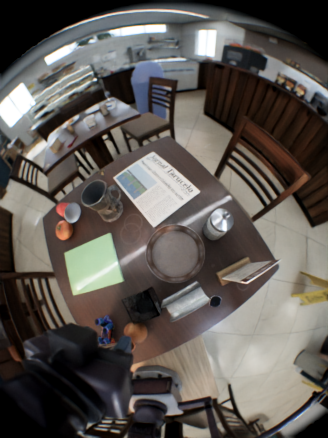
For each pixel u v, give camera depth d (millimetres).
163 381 322
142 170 500
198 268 391
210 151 1459
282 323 943
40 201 1401
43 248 1217
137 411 166
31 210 1377
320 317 868
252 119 1091
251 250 419
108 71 955
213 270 409
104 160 1116
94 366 57
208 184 484
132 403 216
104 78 1050
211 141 1512
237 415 306
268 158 1328
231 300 382
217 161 1415
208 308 380
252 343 921
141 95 1148
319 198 892
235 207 459
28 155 1905
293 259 1109
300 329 882
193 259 414
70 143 617
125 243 438
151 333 363
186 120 1661
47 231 461
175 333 362
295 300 993
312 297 772
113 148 1536
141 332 309
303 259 1099
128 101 1816
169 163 513
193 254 418
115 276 402
